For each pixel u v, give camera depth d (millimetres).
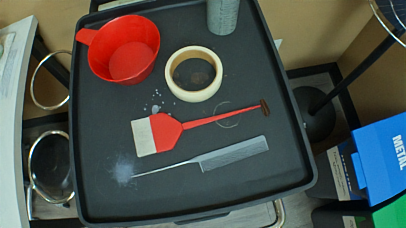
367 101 1111
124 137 371
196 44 453
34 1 467
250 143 381
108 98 396
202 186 351
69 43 669
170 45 448
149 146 365
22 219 305
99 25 458
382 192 569
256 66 443
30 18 496
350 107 1265
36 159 719
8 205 301
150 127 377
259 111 408
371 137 637
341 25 982
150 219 302
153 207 330
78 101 385
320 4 819
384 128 646
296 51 1116
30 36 488
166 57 437
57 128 1145
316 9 843
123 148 363
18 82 420
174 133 375
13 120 381
